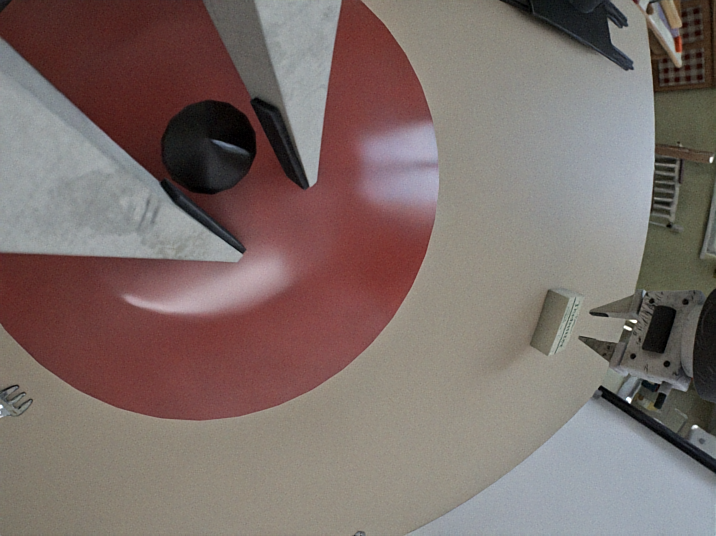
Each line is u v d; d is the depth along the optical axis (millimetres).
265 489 274
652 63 885
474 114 220
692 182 961
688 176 976
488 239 272
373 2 153
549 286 354
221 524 271
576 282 393
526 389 440
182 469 220
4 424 118
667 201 1116
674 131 965
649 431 544
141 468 199
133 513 209
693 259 1067
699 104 751
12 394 120
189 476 226
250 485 262
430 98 200
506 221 275
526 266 314
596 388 763
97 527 191
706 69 619
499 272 296
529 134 252
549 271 342
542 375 451
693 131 848
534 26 209
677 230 1102
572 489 507
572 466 572
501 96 224
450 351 305
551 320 346
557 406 584
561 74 246
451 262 262
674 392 1167
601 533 360
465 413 373
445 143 218
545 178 283
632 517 354
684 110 850
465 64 199
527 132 250
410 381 295
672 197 1080
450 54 191
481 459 484
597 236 385
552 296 346
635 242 504
